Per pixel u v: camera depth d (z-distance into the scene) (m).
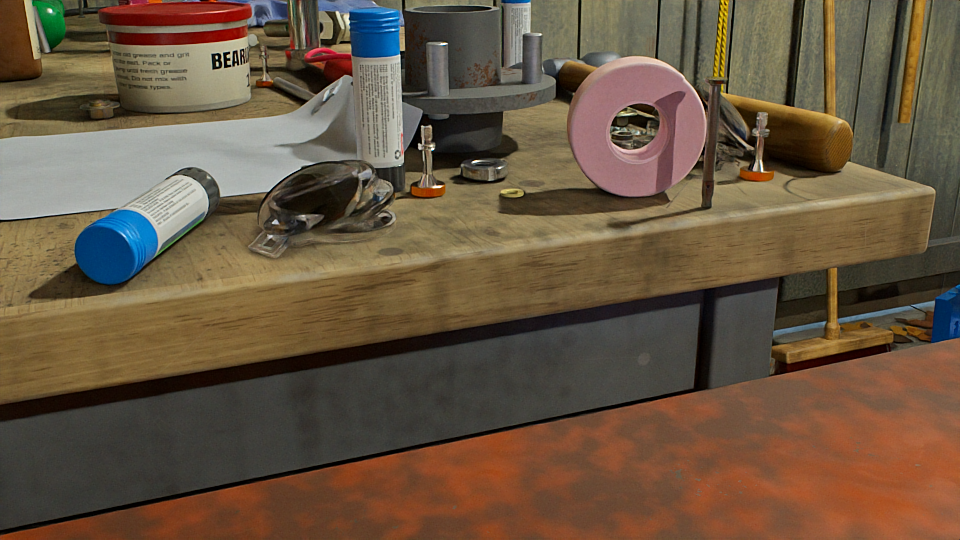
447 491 0.288
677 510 0.278
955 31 2.381
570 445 0.313
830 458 0.304
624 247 0.443
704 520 0.273
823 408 0.335
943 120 2.462
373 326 0.409
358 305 0.403
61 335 0.362
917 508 0.277
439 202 0.487
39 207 0.483
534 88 0.577
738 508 0.278
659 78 0.468
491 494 0.287
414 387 0.493
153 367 0.379
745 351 0.555
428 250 0.415
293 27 0.922
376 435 0.494
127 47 0.712
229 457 0.468
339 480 0.295
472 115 0.585
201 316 0.380
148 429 0.448
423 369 0.492
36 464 0.434
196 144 0.619
